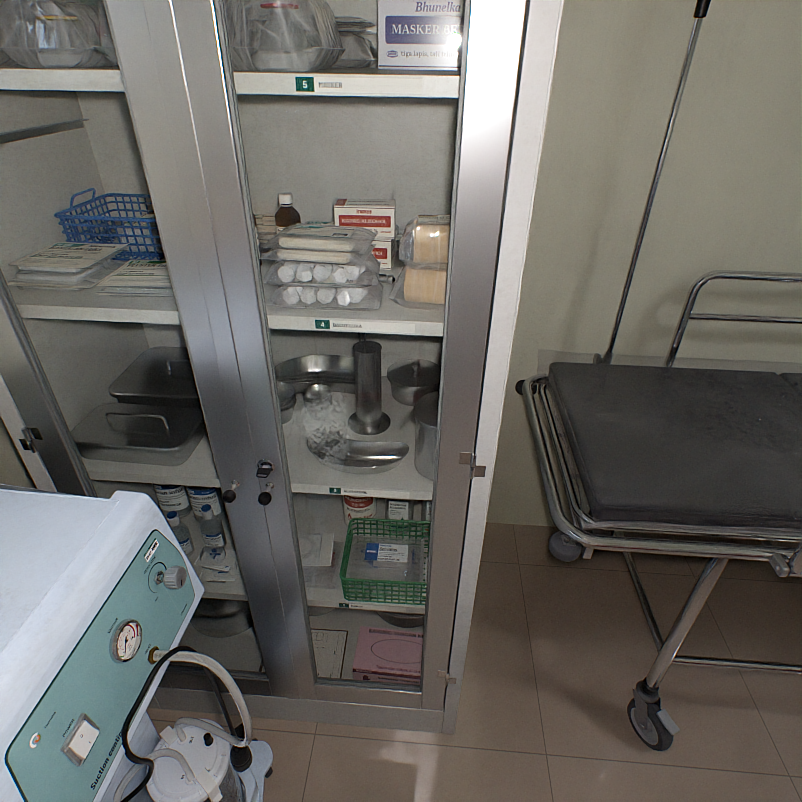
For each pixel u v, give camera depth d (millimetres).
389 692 1271
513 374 1621
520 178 606
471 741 1352
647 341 1525
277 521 962
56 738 519
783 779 1289
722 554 987
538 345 1559
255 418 832
